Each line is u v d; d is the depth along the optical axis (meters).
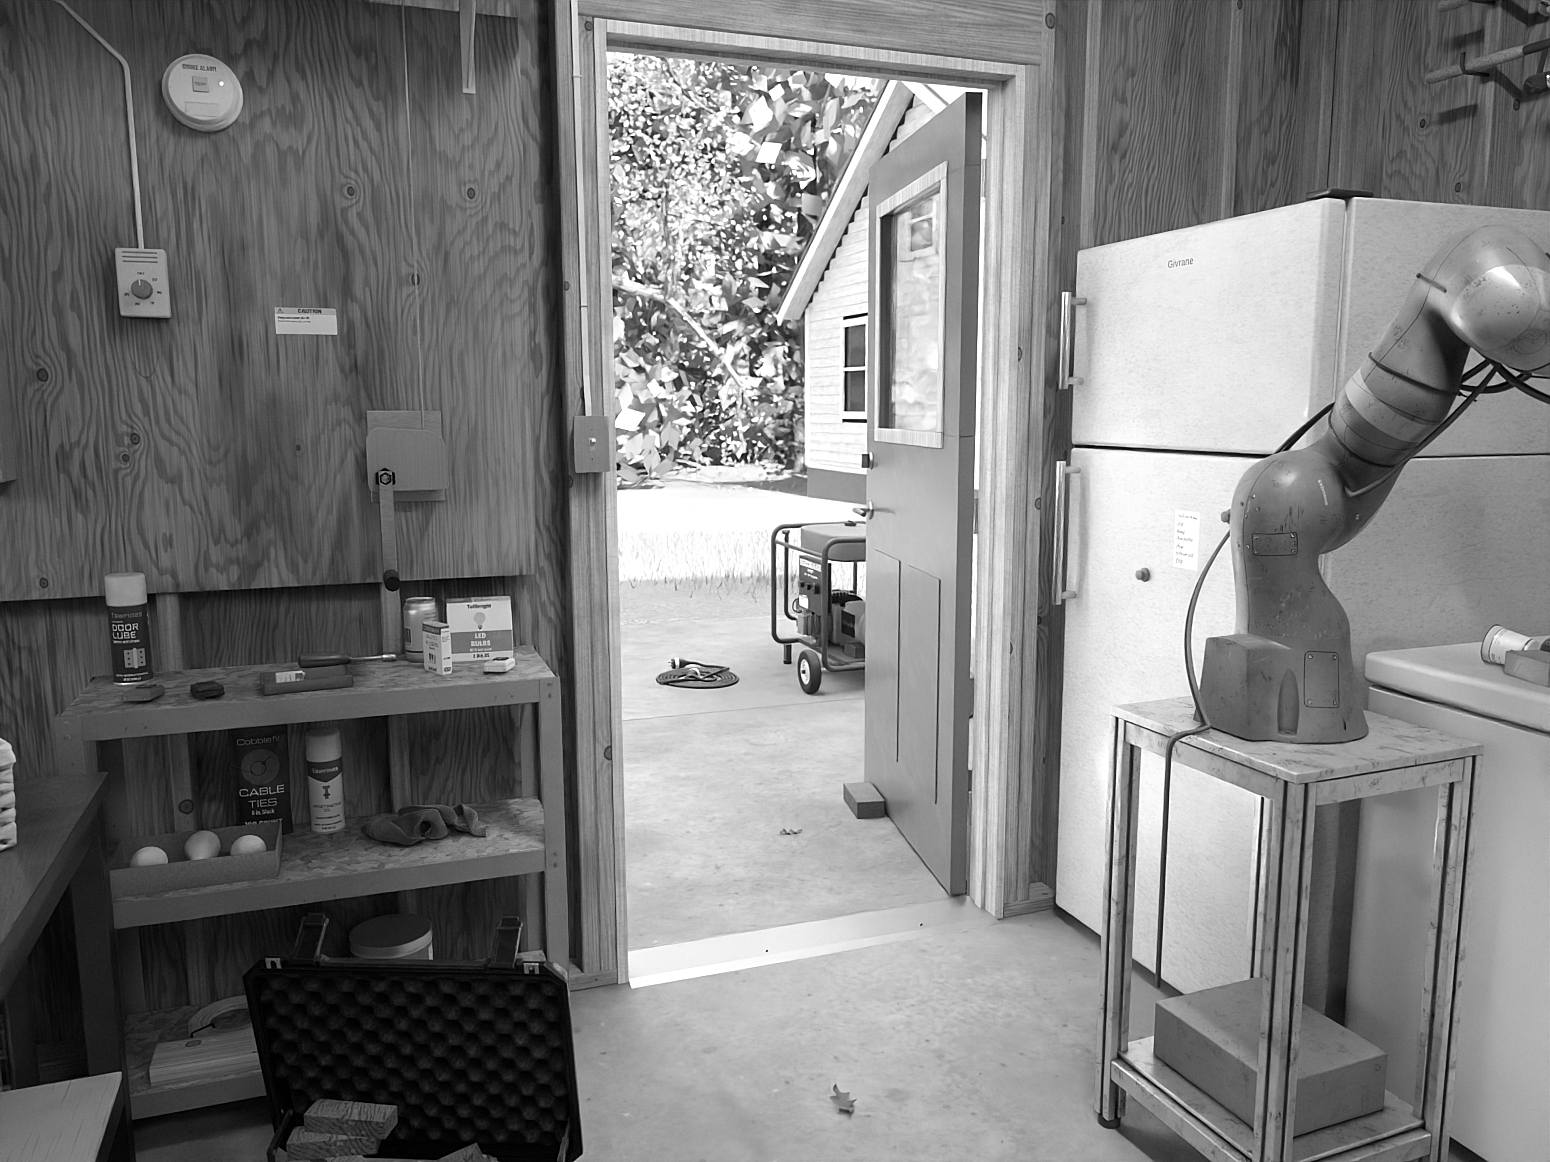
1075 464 2.798
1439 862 1.846
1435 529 2.242
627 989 2.644
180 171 2.139
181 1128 2.139
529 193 2.449
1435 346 1.632
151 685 2.040
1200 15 2.940
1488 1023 1.954
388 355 2.304
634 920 2.998
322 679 2.084
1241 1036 1.969
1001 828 2.966
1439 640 2.286
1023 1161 2.039
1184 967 2.519
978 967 2.743
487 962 1.766
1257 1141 1.776
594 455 2.432
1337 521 1.794
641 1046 2.409
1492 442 2.262
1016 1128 2.133
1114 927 2.066
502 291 2.360
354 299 2.269
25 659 2.252
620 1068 2.329
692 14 2.425
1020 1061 2.349
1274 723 1.822
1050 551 3.007
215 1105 2.209
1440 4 2.639
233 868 2.065
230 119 2.141
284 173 2.197
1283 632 1.826
